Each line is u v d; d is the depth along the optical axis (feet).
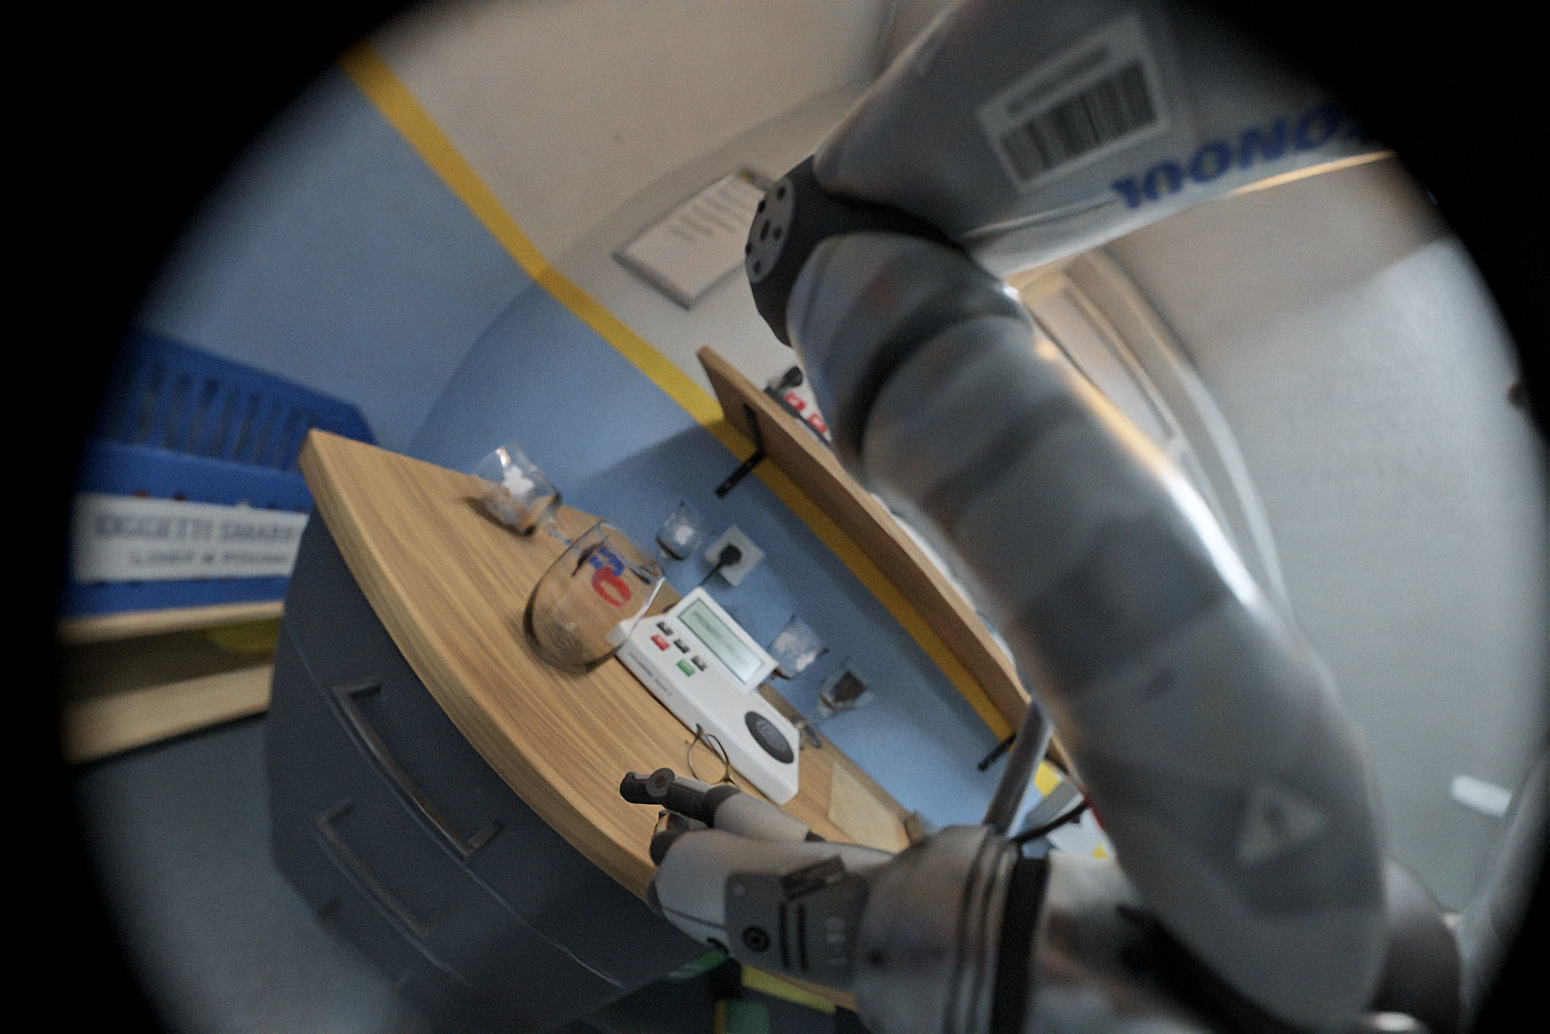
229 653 0.818
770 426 1.520
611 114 0.909
